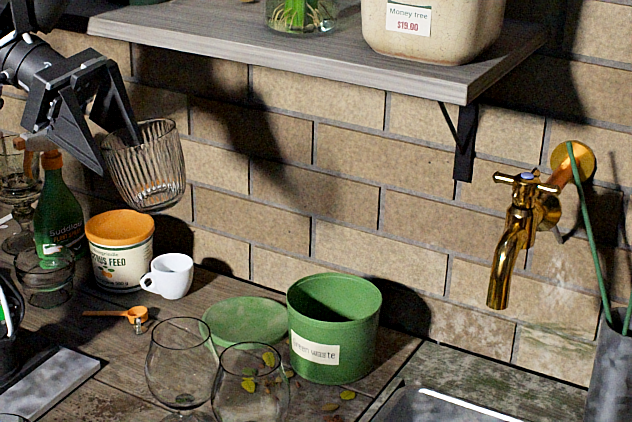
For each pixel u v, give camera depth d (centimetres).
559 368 121.7
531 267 117.9
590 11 101.2
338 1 111.1
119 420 110.1
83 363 118.2
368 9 88.6
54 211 139.3
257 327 127.8
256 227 139.4
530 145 111.5
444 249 124.5
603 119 105.5
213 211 142.7
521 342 123.2
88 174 154.3
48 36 146.4
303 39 95.5
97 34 103.7
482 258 121.4
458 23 84.6
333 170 128.0
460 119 114.0
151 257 137.8
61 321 129.5
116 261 133.5
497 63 89.7
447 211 121.3
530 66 107.6
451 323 128.0
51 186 138.5
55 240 140.7
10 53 96.2
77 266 143.6
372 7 88.1
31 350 118.8
